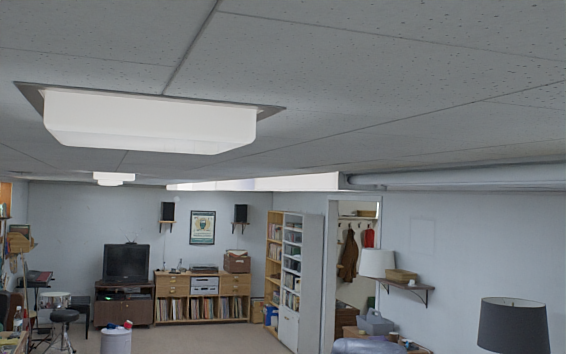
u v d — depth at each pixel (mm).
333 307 6916
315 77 485
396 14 313
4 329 4720
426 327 4759
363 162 1531
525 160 1185
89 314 7899
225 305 8560
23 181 7506
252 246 9147
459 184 1642
